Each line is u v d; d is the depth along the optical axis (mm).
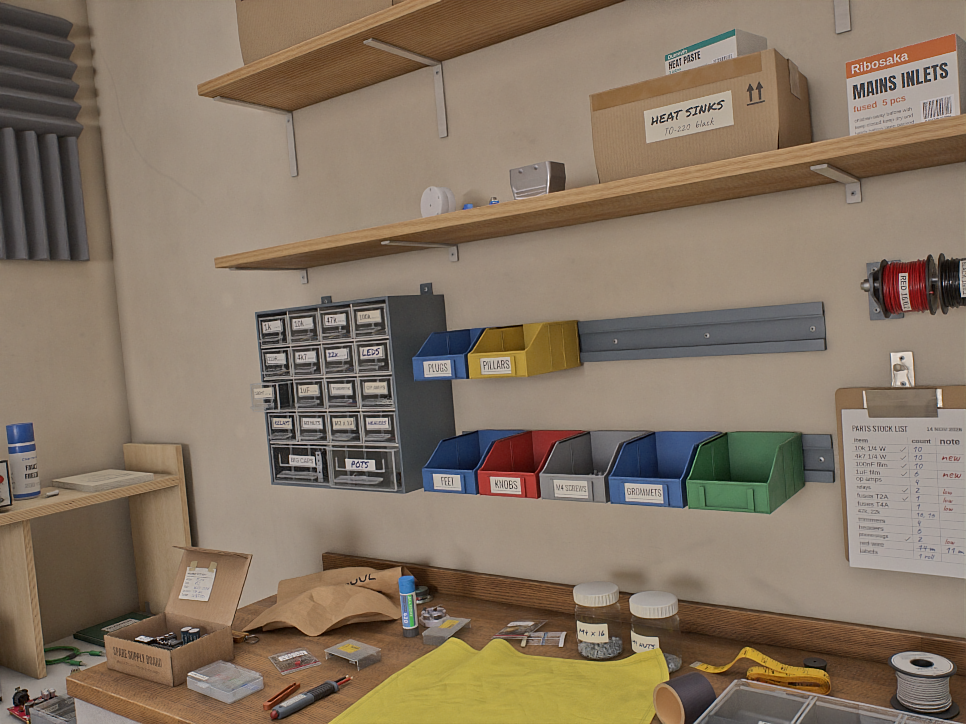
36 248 1926
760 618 1177
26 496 1765
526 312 1385
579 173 1304
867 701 988
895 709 962
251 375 1822
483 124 1403
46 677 1700
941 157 949
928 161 970
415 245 1382
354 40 1303
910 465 1039
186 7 1845
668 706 985
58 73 1994
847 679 1049
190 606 1355
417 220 1235
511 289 1398
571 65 1296
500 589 1447
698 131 993
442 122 1447
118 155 2052
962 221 1003
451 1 1180
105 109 2068
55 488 1892
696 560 1244
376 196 1560
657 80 1017
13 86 1910
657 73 1214
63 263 2004
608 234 1283
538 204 1110
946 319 1022
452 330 1400
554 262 1344
